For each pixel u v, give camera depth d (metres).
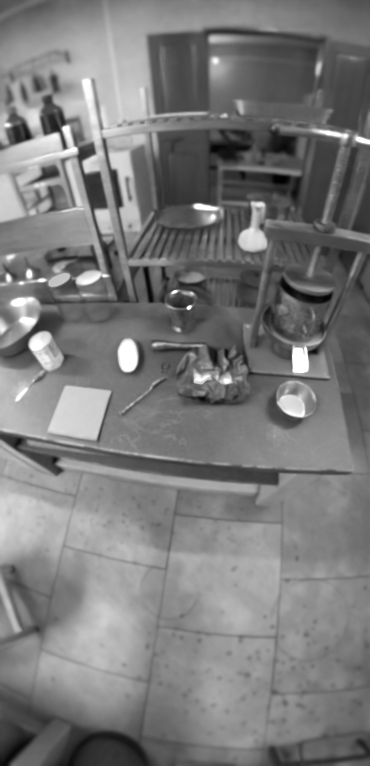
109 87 1.564
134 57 1.348
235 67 3.637
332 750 0.510
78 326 0.890
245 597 1.001
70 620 0.949
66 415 0.674
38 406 0.705
